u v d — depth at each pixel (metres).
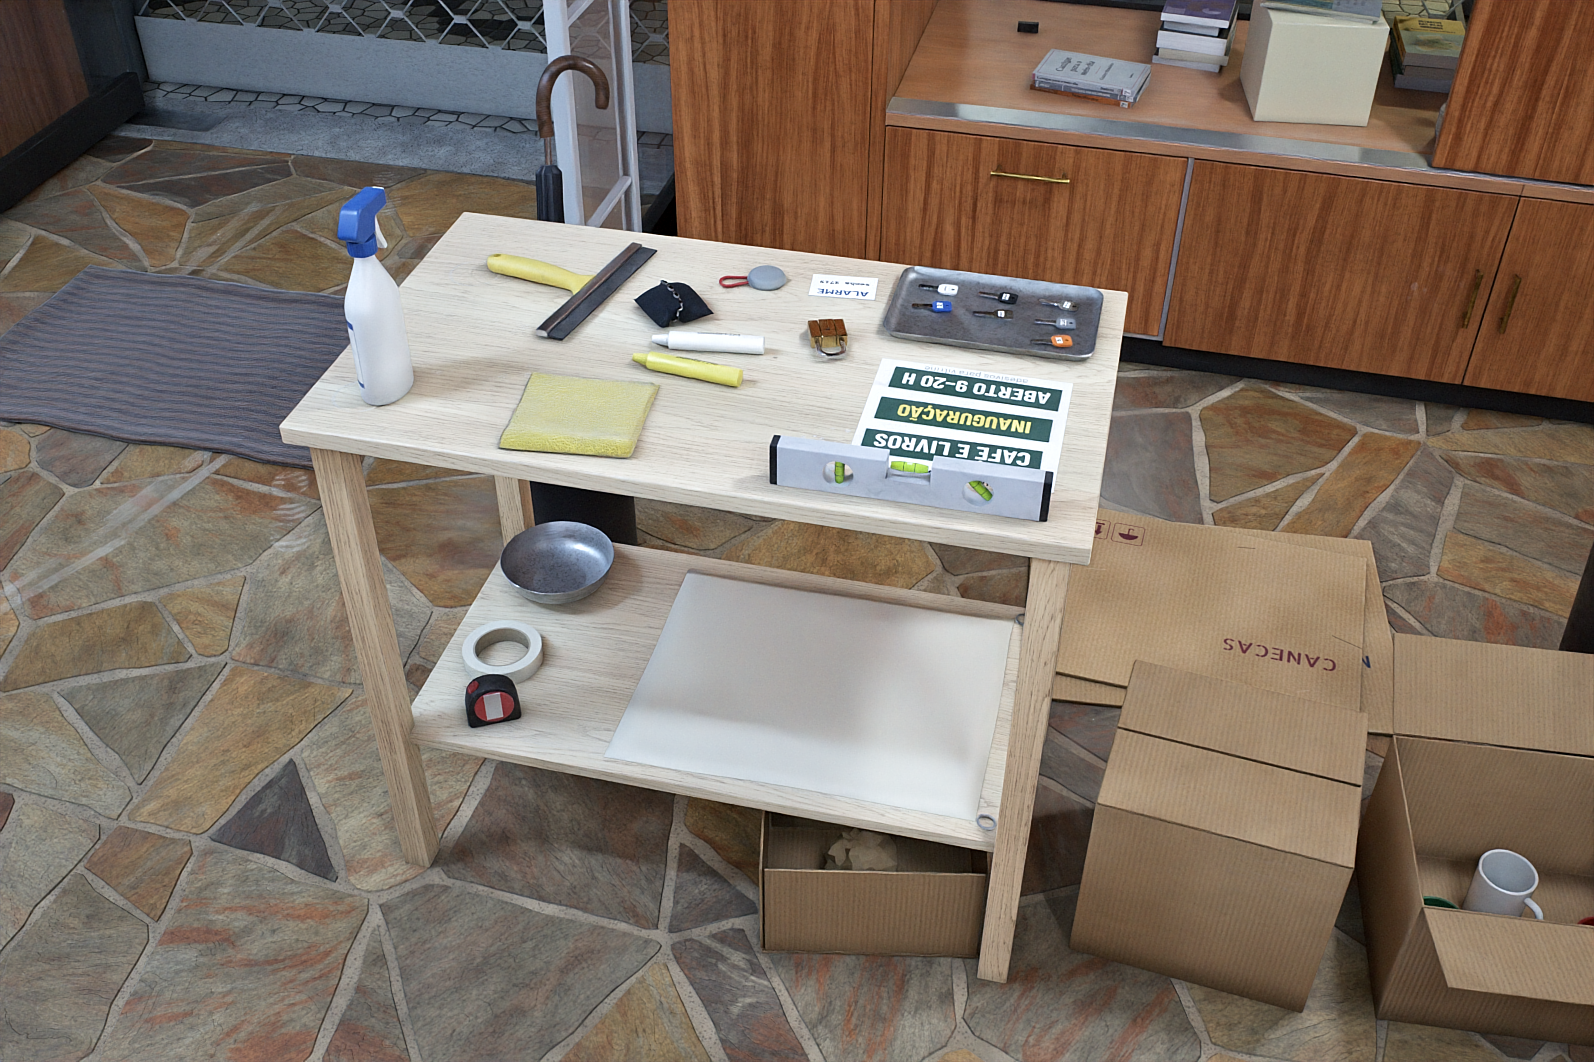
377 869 2.280
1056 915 2.225
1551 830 2.230
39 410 3.177
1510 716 2.168
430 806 2.250
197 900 2.233
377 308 1.746
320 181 4.007
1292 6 2.977
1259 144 2.980
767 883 2.075
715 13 3.042
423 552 2.845
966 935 2.133
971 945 2.146
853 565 2.825
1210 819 1.967
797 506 1.682
